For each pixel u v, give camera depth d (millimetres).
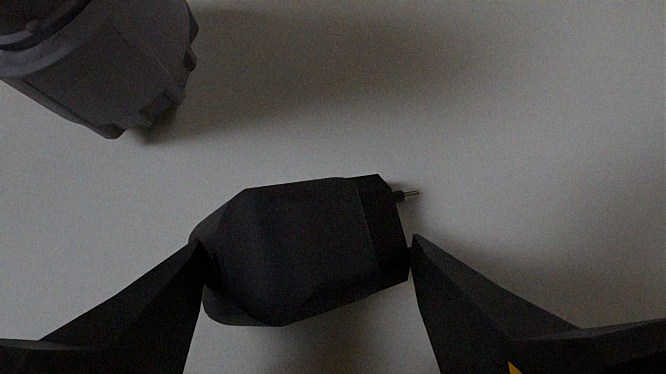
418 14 160
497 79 156
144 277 96
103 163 147
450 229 147
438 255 110
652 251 147
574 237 147
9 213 142
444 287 101
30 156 146
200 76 153
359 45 157
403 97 154
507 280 144
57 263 140
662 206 151
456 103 154
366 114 152
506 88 156
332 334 140
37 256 140
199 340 138
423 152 151
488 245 146
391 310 142
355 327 140
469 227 147
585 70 159
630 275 146
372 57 156
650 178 152
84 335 71
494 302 86
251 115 151
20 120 149
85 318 76
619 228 148
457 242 146
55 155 147
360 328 140
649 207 150
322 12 159
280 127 151
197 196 146
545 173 151
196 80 153
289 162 149
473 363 87
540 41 160
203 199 146
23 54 76
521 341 69
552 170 151
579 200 150
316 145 150
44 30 76
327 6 159
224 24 157
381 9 160
